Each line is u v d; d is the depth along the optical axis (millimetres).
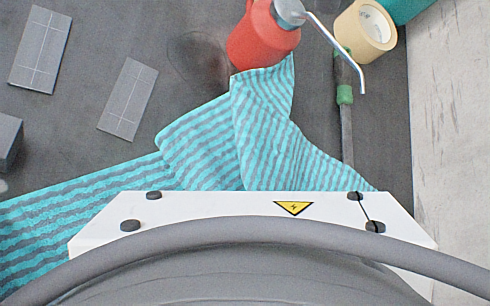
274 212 127
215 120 488
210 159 455
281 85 553
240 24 504
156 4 505
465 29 658
